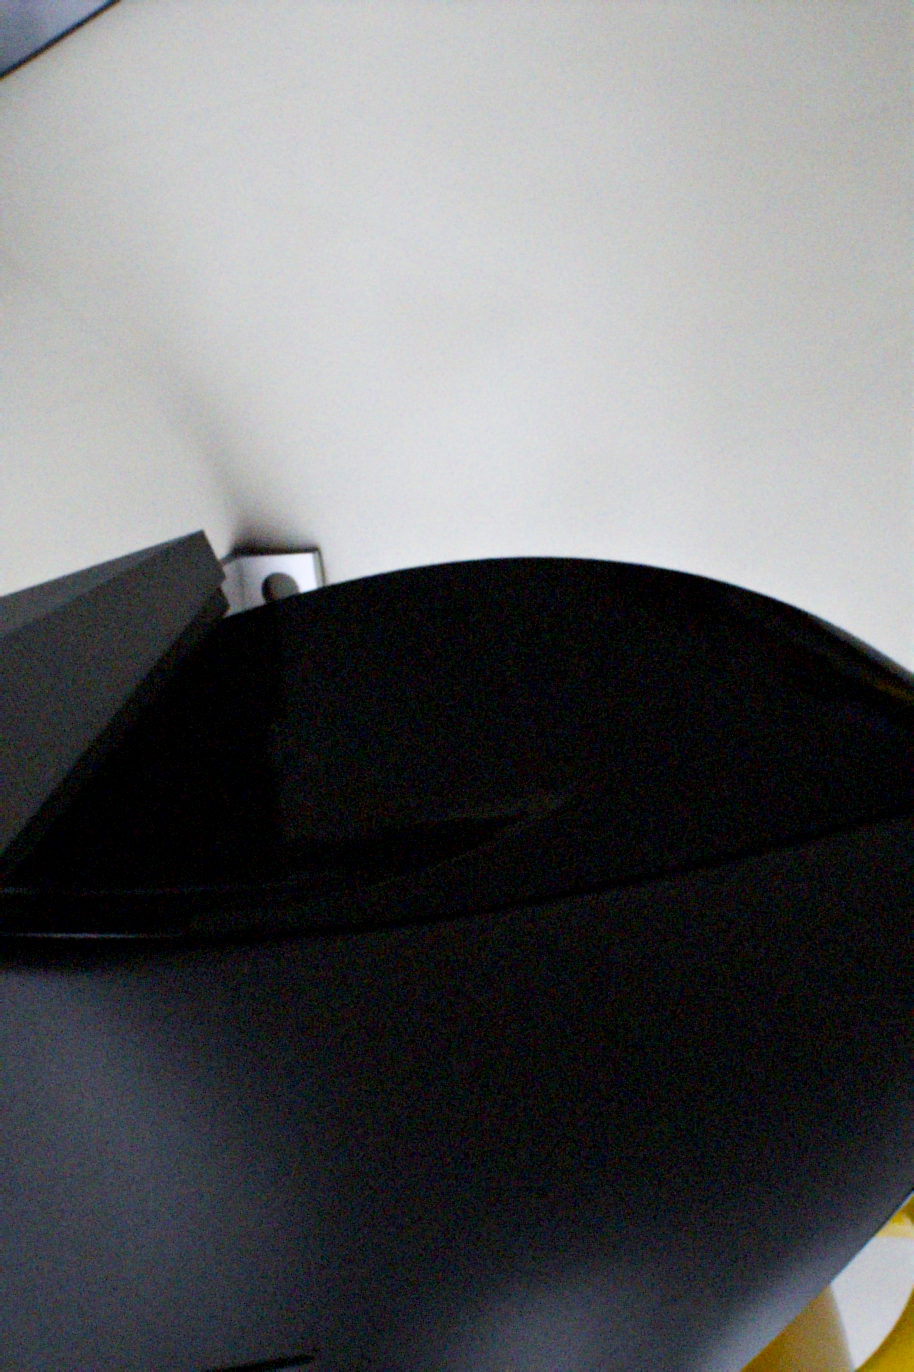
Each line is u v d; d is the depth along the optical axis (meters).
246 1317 0.075
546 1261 0.073
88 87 0.281
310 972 0.073
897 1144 0.079
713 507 0.281
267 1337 0.075
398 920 0.075
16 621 0.074
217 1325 0.076
